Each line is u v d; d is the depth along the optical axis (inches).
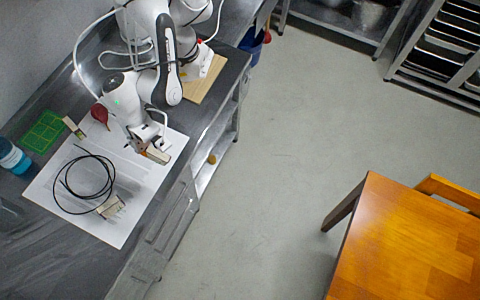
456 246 53.46
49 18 53.38
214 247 81.86
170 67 36.91
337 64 107.41
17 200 50.46
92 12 61.34
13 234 48.30
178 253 81.04
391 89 103.71
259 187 88.82
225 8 70.50
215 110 58.20
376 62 108.18
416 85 100.54
